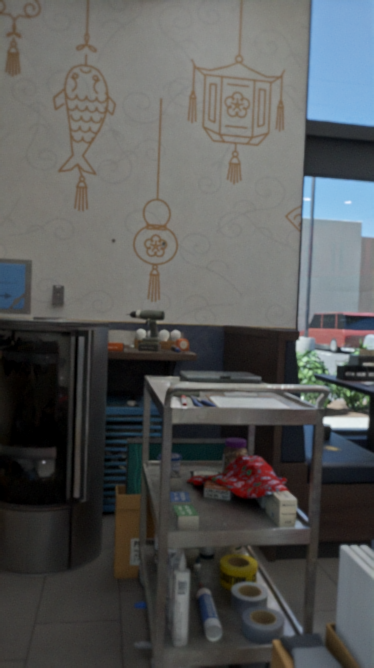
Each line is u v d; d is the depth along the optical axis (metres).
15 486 2.222
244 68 3.482
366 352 3.514
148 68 3.387
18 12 3.251
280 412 1.496
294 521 1.578
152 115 3.405
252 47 3.484
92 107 3.346
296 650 1.154
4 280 3.311
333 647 1.182
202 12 3.423
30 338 2.191
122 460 2.993
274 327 3.582
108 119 3.364
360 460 2.551
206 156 3.471
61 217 3.348
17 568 2.232
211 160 3.477
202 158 3.468
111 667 1.674
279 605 1.780
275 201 3.556
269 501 1.658
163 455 1.447
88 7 3.313
